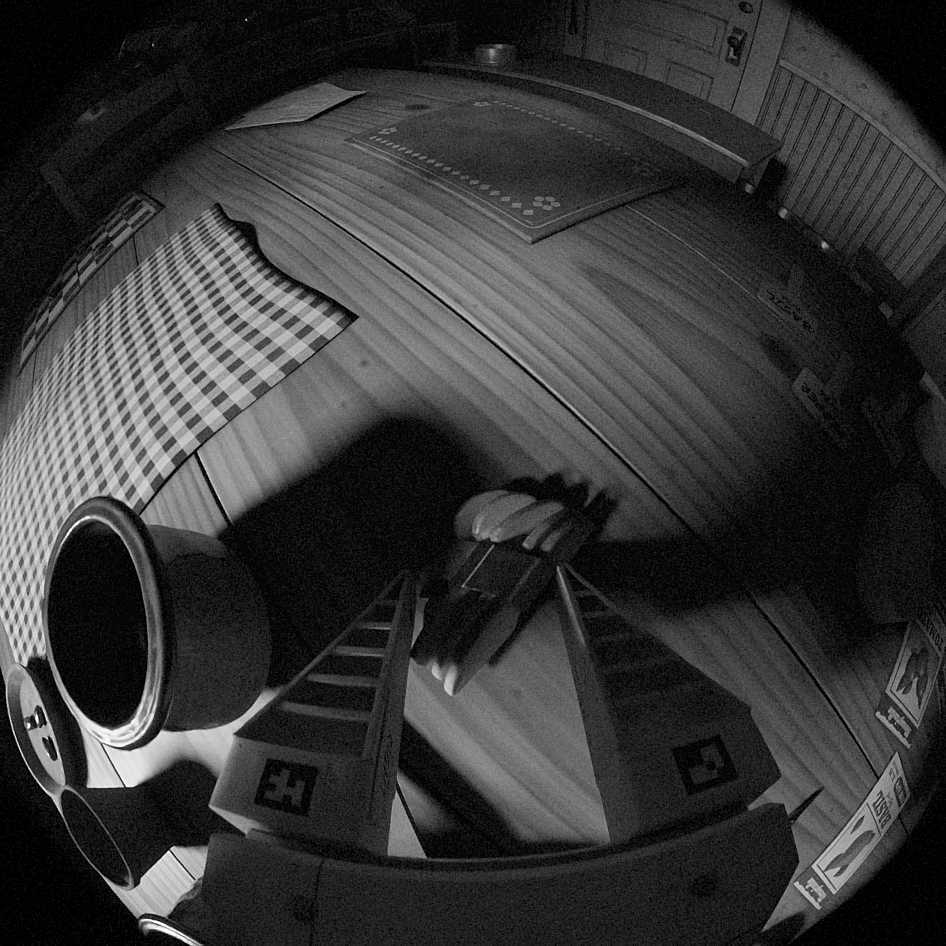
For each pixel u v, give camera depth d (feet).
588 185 0.827
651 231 0.782
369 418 0.624
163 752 0.425
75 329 0.808
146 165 3.203
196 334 0.713
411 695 0.483
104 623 0.357
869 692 0.410
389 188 0.866
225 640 0.351
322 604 0.527
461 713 0.474
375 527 0.564
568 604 0.423
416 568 0.543
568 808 0.415
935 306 1.745
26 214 1.873
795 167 2.899
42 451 0.639
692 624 0.499
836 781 0.353
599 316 0.683
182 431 0.623
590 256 0.743
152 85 1.045
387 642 0.396
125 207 1.070
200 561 0.376
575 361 0.649
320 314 0.701
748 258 0.764
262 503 0.581
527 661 0.496
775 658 0.467
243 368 0.664
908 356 0.621
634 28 2.703
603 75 2.122
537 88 2.144
